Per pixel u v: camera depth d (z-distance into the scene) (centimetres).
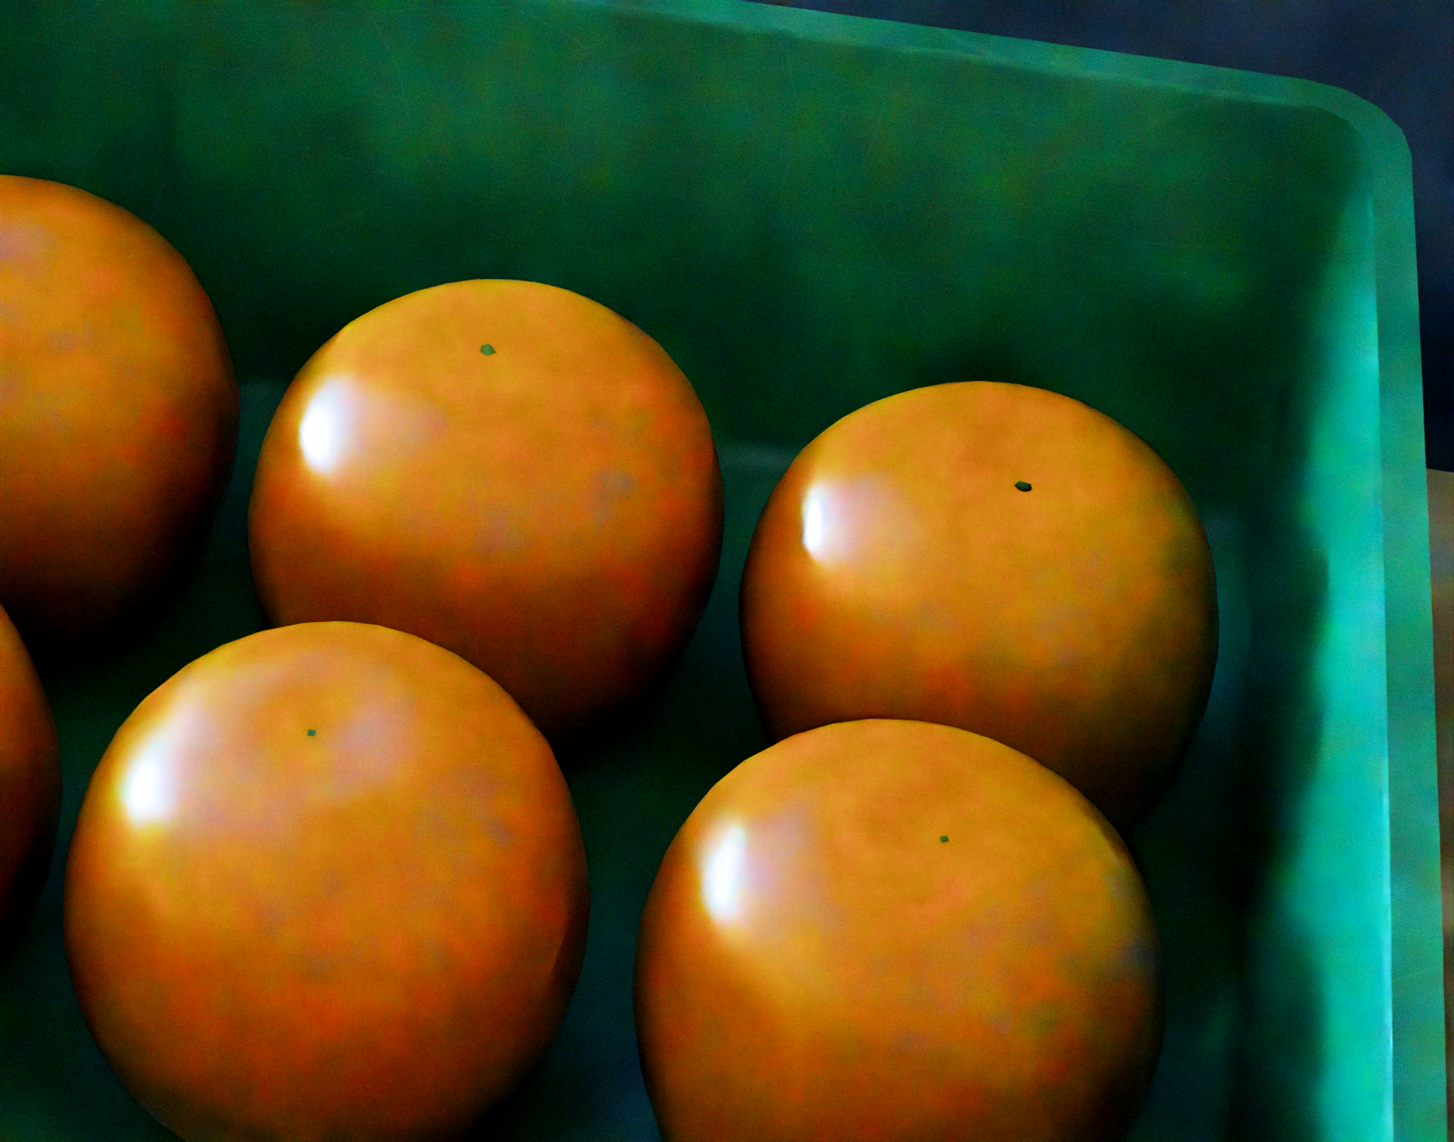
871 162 58.8
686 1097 47.3
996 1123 45.9
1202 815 57.3
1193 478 62.1
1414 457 50.8
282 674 48.2
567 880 48.2
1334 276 57.4
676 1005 47.1
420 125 59.4
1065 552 51.8
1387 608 48.3
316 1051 46.3
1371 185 55.6
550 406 53.0
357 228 60.9
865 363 61.4
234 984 46.1
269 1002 46.1
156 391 54.6
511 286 55.4
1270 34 65.3
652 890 48.7
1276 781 54.4
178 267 56.1
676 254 60.4
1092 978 46.3
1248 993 53.4
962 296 60.3
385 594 52.8
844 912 45.8
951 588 51.4
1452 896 56.8
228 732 47.4
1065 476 52.9
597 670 53.8
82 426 53.8
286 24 58.4
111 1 58.5
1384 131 56.7
